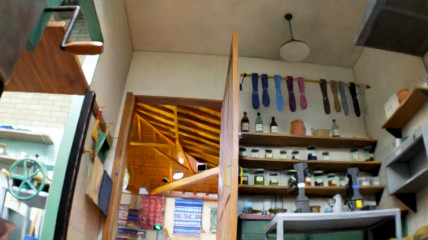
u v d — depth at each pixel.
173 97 3.818
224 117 3.409
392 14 2.114
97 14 2.642
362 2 3.161
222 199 2.811
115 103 3.524
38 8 0.672
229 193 2.222
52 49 1.007
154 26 3.796
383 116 3.234
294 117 3.709
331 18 3.438
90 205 2.776
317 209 2.728
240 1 3.387
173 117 10.109
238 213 3.134
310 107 3.785
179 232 12.392
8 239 2.430
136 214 12.748
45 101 3.762
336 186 3.039
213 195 13.276
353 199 2.222
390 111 2.809
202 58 4.127
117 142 3.461
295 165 2.376
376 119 3.398
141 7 3.544
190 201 13.082
